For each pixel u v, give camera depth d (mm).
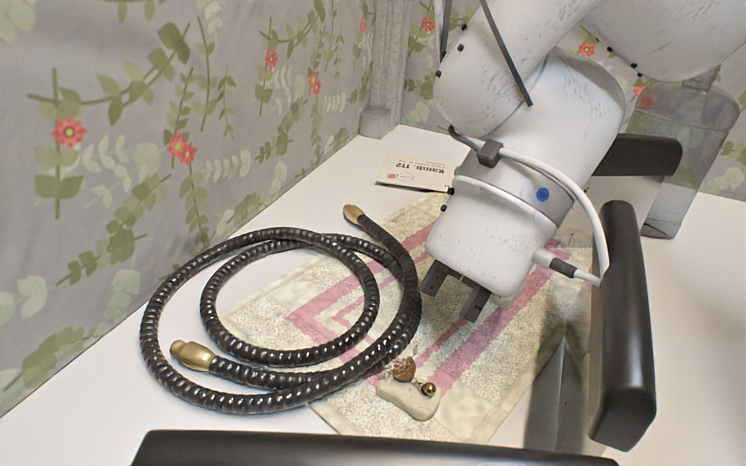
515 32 248
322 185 573
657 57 255
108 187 321
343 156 646
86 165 301
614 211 308
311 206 531
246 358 333
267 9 427
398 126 755
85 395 311
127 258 355
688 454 309
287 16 459
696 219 575
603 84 283
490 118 280
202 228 428
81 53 277
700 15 231
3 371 287
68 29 266
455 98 283
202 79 376
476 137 300
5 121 249
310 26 503
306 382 315
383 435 299
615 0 234
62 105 275
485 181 288
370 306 378
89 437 287
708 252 516
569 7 235
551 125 278
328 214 520
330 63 568
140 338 342
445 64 290
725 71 564
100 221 323
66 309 317
